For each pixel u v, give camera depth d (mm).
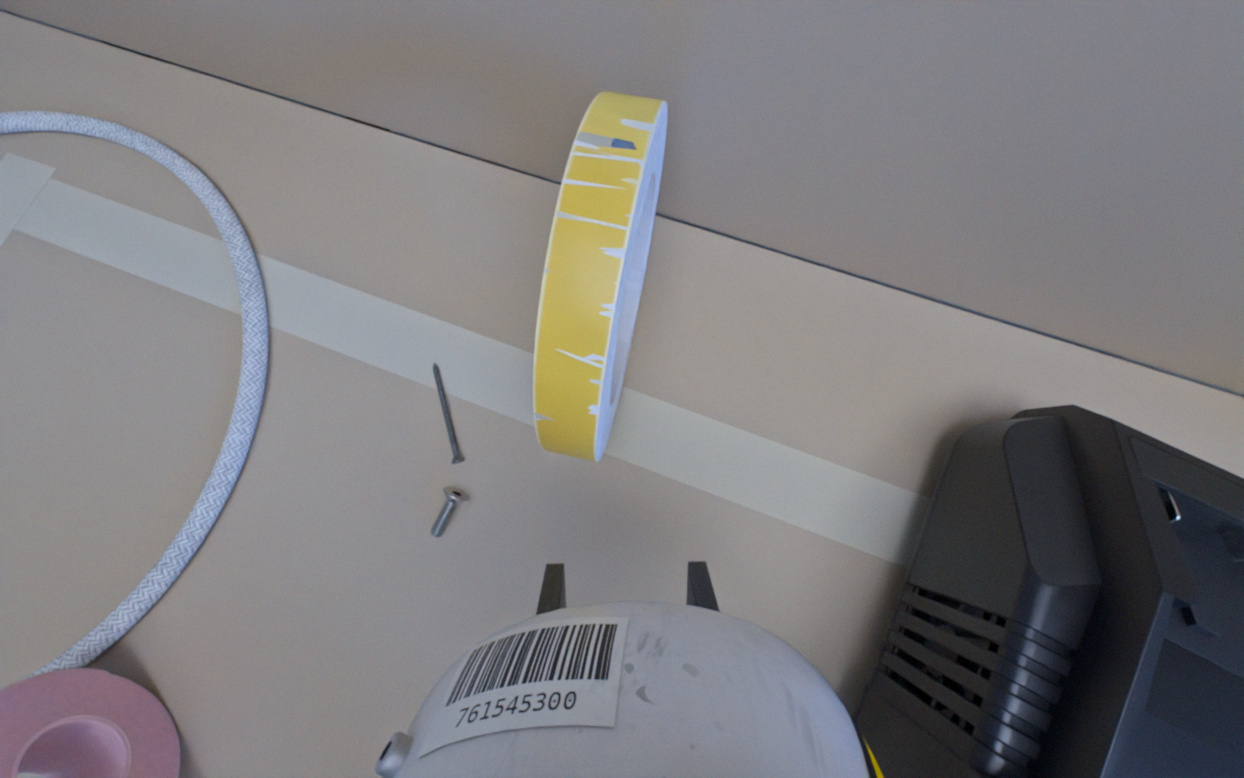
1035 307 210
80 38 275
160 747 178
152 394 222
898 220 189
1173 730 111
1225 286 164
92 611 199
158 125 259
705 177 204
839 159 170
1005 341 224
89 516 208
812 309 229
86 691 171
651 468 211
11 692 155
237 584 201
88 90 265
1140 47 110
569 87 183
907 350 224
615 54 161
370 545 204
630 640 69
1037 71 122
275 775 184
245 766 185
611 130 115
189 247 240
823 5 125
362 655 194
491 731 59
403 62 202
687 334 227
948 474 188
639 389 220
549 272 108
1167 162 132
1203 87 113
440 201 246
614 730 56
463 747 59
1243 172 127
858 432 215
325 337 228
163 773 173
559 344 112
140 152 255
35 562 204
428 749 62
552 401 121
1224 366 203
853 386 220
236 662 194
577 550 203
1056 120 132
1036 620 130
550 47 168
